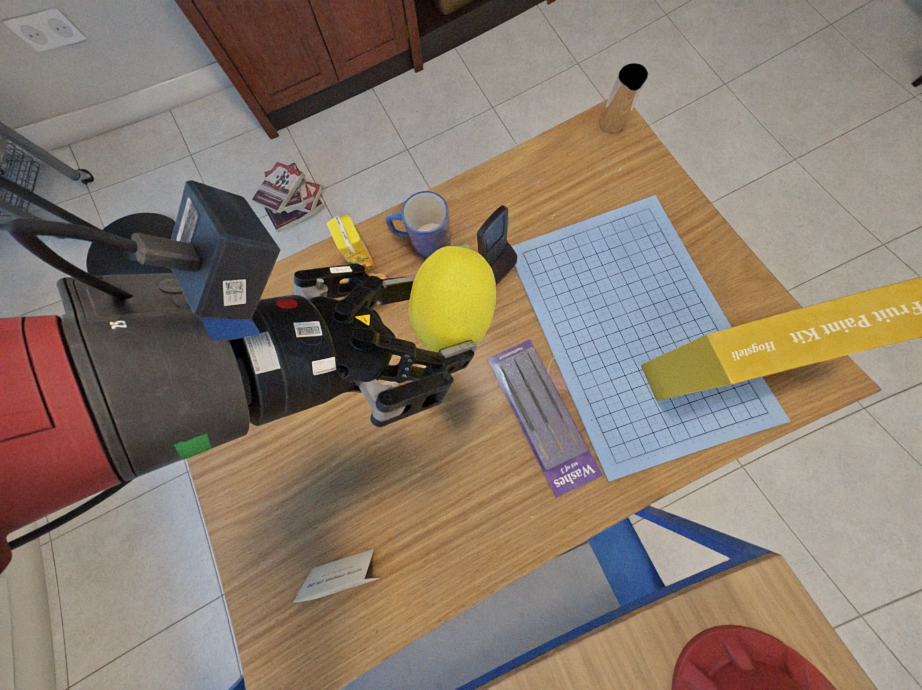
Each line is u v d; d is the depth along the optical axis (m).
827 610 1.200
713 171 1.578
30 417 0.144
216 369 0.181
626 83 0.712
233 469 0.639
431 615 0.571
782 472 1.291
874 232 1.476
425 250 0.682
